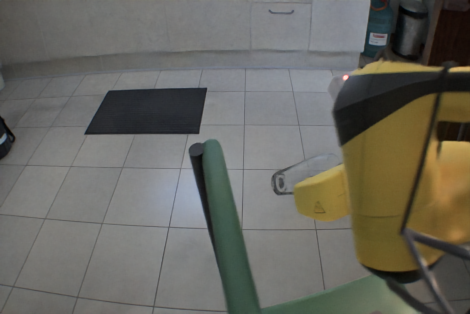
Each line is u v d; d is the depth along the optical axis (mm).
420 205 260
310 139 1802
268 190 1545
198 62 2400
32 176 1646
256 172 1632
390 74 262
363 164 279
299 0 2062
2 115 2108
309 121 1920
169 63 2411
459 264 1195
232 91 2176
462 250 216
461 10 934
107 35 2232
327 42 2203
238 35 2212
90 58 2400
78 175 1646
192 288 1200
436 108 234
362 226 293
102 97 2193
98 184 1597
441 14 953
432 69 251
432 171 264
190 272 1249
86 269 1251
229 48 2265
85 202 1511
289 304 641
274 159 1696
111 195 1543
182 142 1814
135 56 2387
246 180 1595
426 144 241
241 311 246
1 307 1110
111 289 1191
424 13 2270
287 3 2078
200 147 393
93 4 2110
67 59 2405
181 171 1652
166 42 2255
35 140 1876
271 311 631
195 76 2338
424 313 236
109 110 2063
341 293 649
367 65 291
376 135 266
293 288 1188
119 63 2419
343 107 285
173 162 1701
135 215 1454
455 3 917
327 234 1354
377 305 623
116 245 1338
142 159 1723
